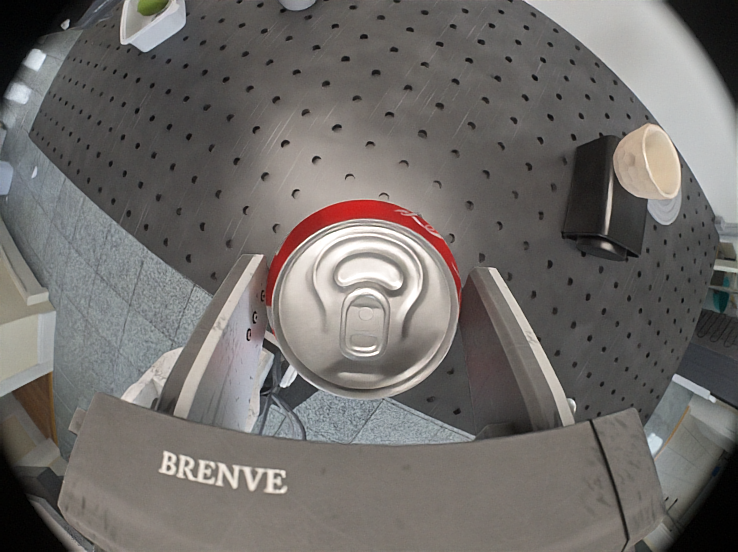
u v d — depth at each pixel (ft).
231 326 0.218
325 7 1.149
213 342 0.191
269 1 1.134
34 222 3.734
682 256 1.303
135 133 1.216
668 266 1.310
